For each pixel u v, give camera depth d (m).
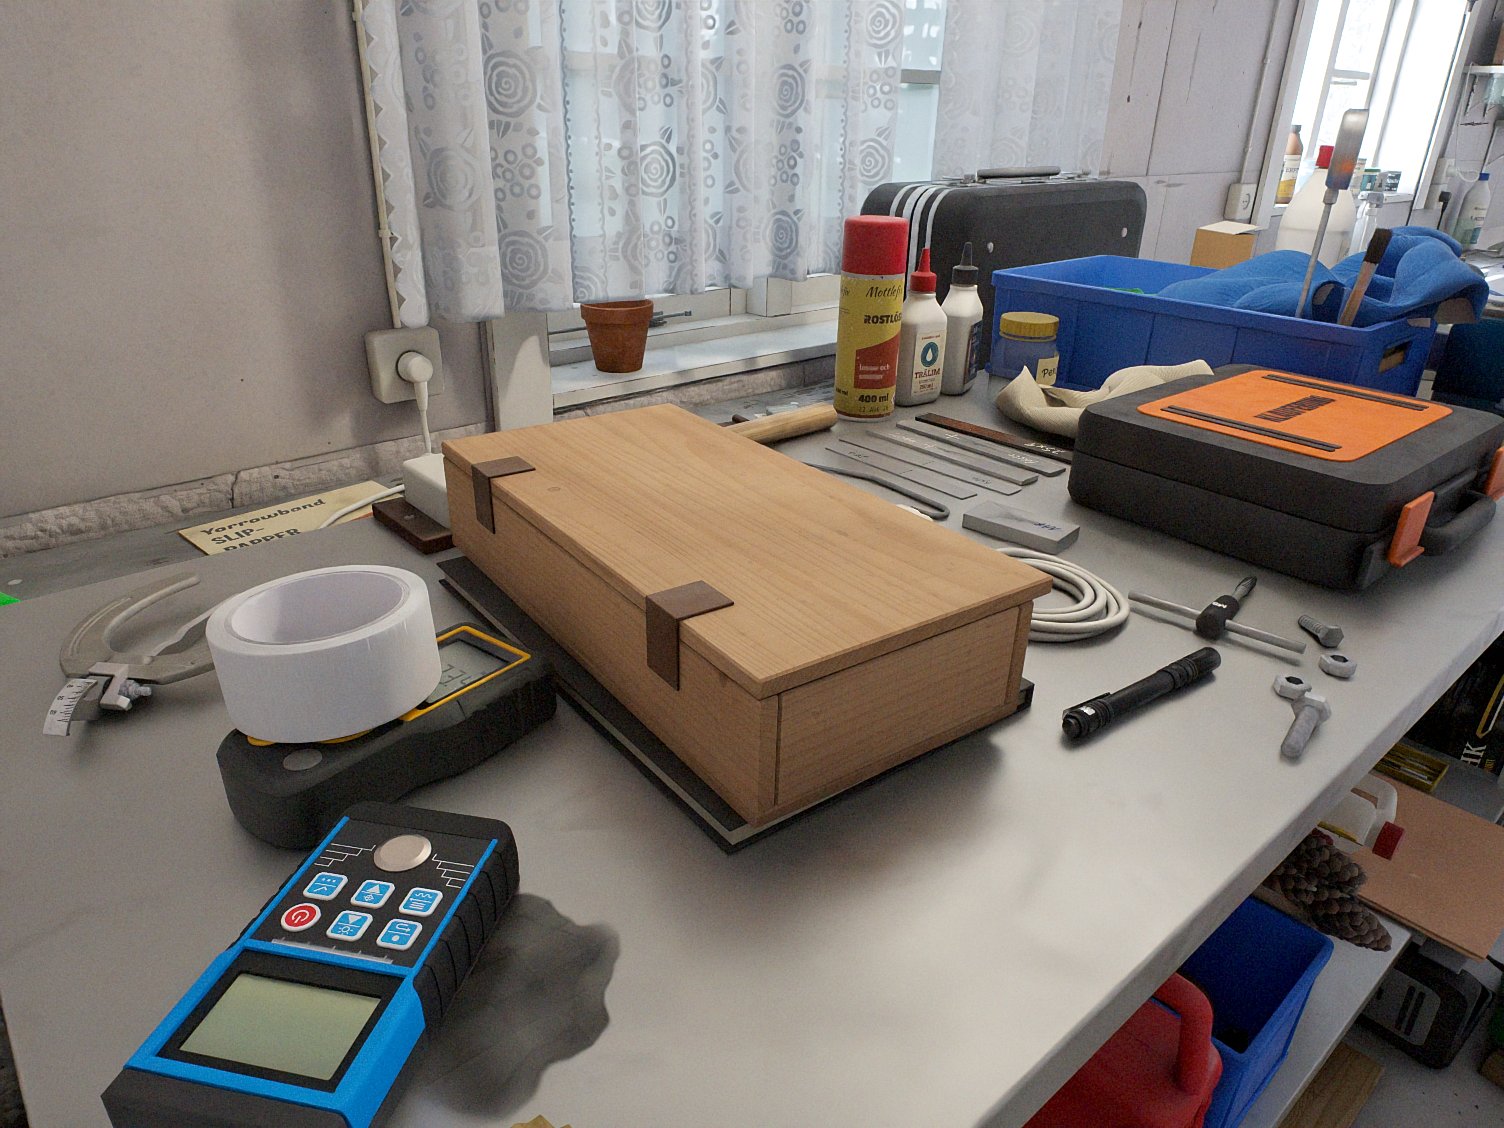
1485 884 1.290
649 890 0.421
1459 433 0.765
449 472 0.672
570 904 0.413
